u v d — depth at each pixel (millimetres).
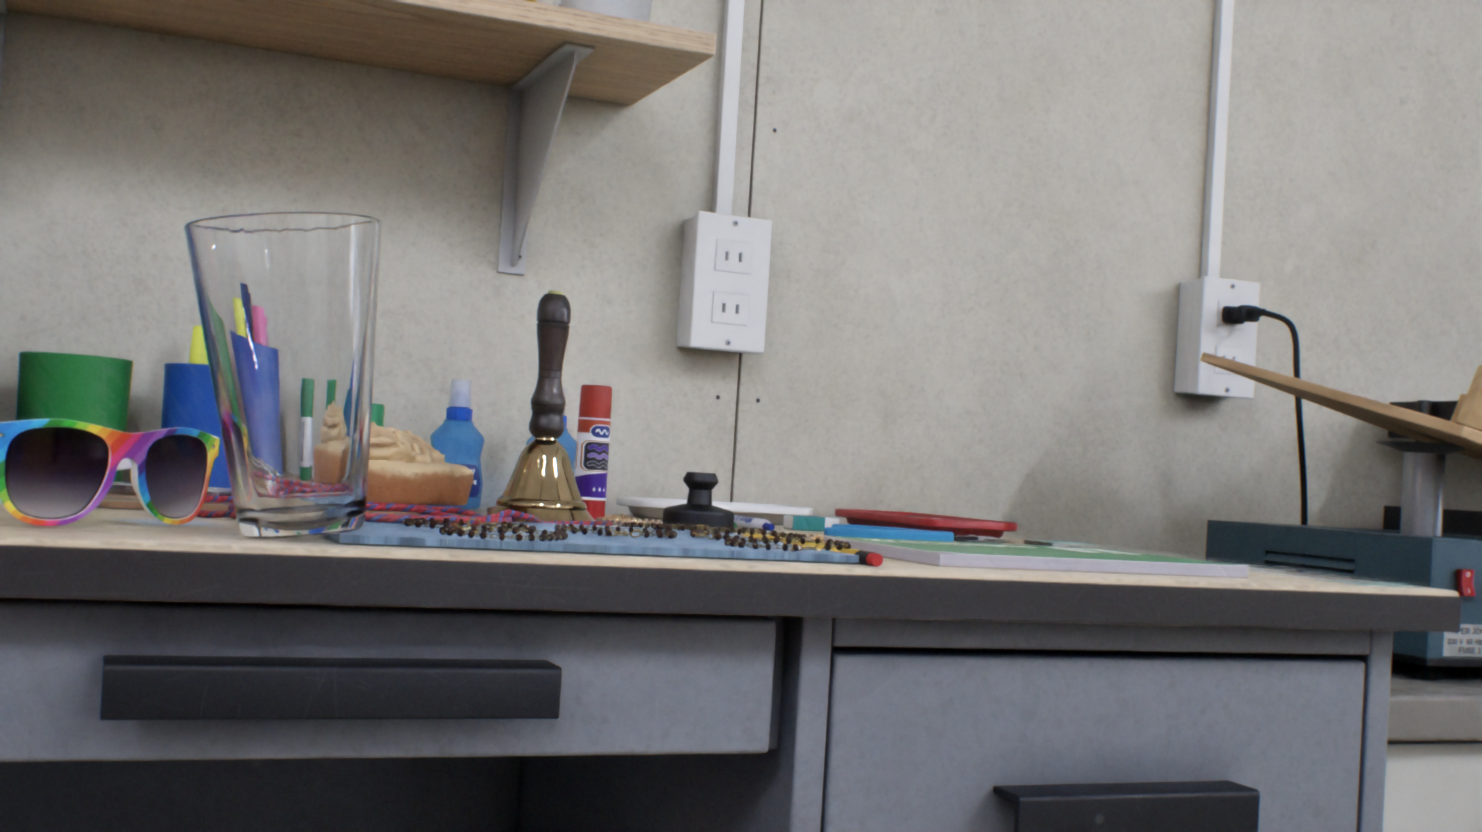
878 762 812
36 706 661
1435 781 1092
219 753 689
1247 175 1630
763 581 754
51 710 663
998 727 839
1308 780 919
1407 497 1300
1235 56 1623
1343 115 1678
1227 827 864
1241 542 1333
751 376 1418
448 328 1314
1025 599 809
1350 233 1682
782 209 1429
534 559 712
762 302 1377
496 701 709
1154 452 1586
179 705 658
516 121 1332
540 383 1079
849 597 771
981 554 848
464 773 1256
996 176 1515
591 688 753
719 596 745
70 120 1203
